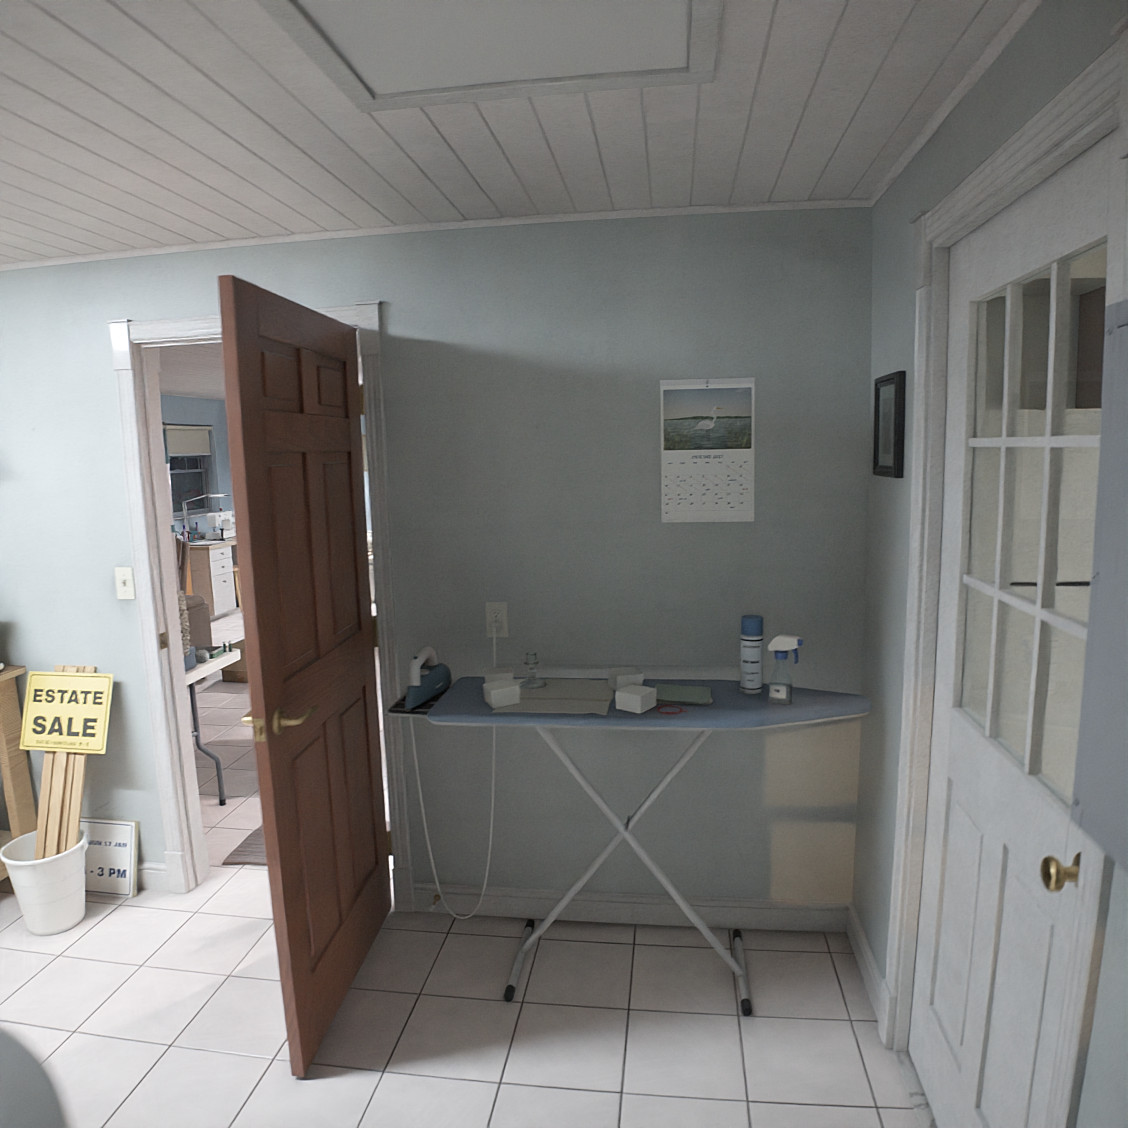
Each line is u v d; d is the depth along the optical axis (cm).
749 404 234.3
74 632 276.7
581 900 264.3
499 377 243.4
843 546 237.2
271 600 185.5
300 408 205.6
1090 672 90.1
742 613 244.2
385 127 165.4
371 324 244.0
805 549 238.8
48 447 267.5
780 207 224.9
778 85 149.1
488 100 150.9
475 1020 217.9
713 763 252.4
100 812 286.5
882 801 217.7
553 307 238.2
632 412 239.7
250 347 175.6
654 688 217.3
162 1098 188.6
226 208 215.0
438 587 255.9
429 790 266.9
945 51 134.6
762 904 255.8
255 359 178.0
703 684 236.7
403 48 131.1
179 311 254.0
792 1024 212.3
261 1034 212.2
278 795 186.9
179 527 814.8
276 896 187.9
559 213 232.0
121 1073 196.4
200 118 155.7
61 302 259.1
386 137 170.7
